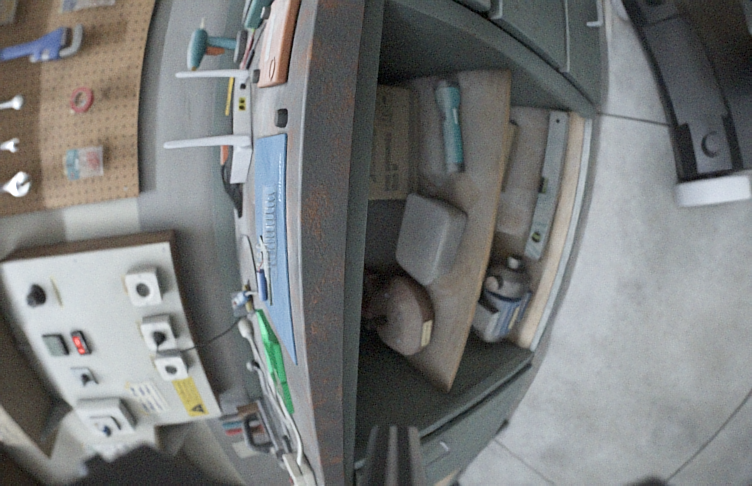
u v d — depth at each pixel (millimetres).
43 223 389
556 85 387
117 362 513
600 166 658
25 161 307
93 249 443
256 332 600
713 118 252
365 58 216
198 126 605
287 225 222
